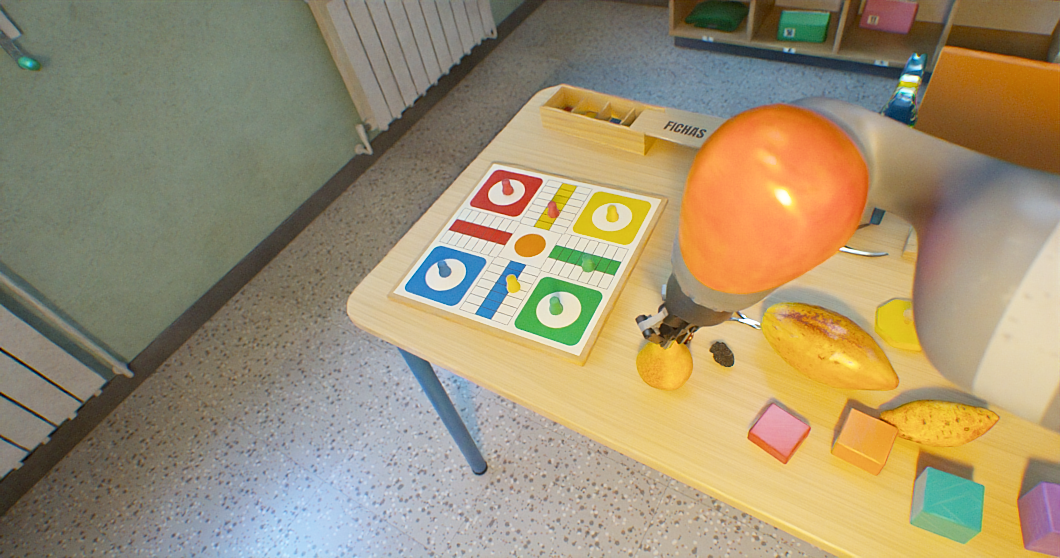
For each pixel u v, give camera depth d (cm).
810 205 38.5
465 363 88.8
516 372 86.5
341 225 223.3
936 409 68.8
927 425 68.6
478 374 87.2
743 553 131.8
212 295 200.9
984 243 32.0
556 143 118.9
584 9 299.9
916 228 42.9
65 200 156.8
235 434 171.9
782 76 239.6
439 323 94.4
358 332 189.0
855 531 66.5
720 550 132.9
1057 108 115.4
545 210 105.3
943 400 70.2
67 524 161.9
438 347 91.5
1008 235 31.3
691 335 84.3
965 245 32.9
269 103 197.9
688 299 57.8
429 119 258.9
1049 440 69.4
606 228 100.2
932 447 70.9
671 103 239.6
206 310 200.7
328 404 173.5
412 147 247.8
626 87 251.4
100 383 166.9
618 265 94.7
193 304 197.0
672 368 76.1
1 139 141.7
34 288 157.1
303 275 209.3
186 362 192.2
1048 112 116.6
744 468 72.7
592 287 92.7
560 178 110.1
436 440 160.9
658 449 75.9
